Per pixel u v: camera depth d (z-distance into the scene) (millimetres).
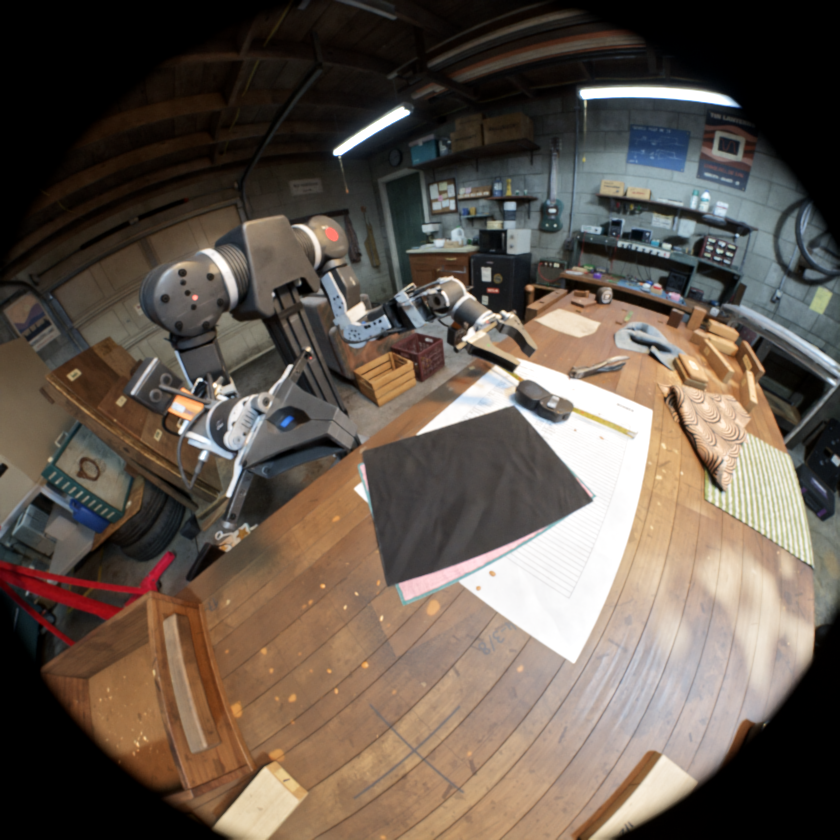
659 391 393
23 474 453
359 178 2701
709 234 967
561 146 1294
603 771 72
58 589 380
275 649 185
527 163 1598
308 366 467
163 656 115
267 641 190
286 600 225
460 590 223
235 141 1221
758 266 783
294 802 66
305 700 149
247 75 512
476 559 244
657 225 1243
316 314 1613
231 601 221
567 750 96
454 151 1695
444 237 2617
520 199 1891
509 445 349
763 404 312
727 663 92
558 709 126
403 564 248
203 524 1216
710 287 1201
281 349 438
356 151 2437
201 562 809
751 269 843
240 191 1831
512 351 549
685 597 158
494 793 80
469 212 2387
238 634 193
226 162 1390
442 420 407
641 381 422
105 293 1304
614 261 1727
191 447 1344
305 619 210
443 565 243
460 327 437
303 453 169
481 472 323
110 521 788
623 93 522
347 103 1116
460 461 340
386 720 138
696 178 769
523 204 1941
